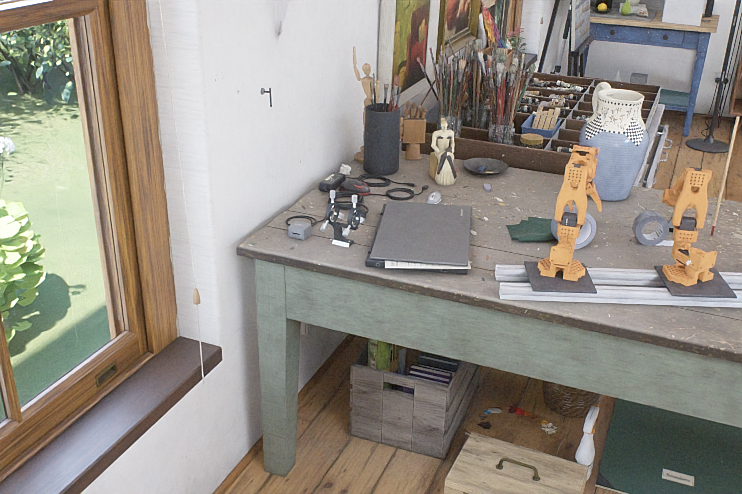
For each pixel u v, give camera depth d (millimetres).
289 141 2390
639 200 2469
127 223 1998
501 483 2304
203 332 2235
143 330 2144
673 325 1800
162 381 2070
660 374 1825
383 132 2550
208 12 1884
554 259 1889
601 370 1879
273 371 2286
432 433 2496
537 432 2640
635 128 2352
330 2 2467
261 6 2100
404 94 3130
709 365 1771
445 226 2187
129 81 1863
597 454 2562
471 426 2662
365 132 2588
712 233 2237
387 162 2594
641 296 1874
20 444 1793
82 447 1834
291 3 2244
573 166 1890
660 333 1770
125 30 1825
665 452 2552
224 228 2132
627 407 2753
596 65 6194
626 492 2394
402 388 2755
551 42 5975
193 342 2239
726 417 1803
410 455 2543
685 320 1821
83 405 1955
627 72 6126
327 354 2982
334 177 2513
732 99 5504
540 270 1945
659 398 1849
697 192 1889
